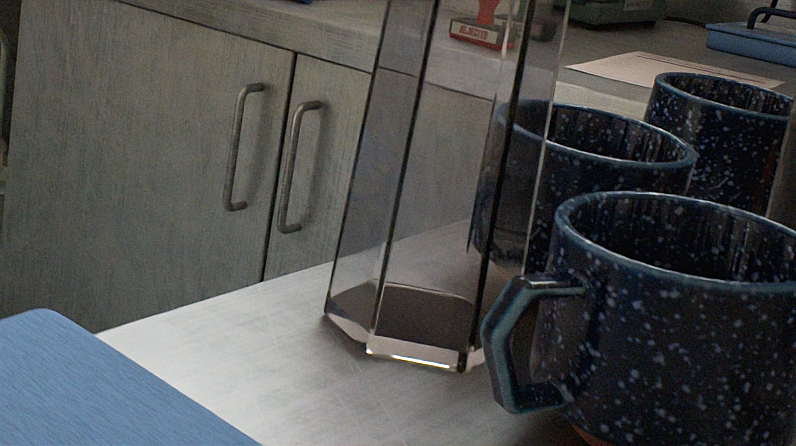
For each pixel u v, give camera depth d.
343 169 1.283
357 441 0.399
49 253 1.636
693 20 1.577
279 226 1.306
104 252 1.560
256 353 0.453
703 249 0.437
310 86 1.301
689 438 0.376
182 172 1.447
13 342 0.301
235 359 0.446
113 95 1.514
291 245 1.344
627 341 0.377
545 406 0.393
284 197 1.296
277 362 0.448
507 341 0.379
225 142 1.394
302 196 1.326
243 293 0.508
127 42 1.486
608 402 0.385
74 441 0.256
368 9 1.366
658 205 0.438
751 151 0.635
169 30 1.435
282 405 0.416
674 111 0.653
